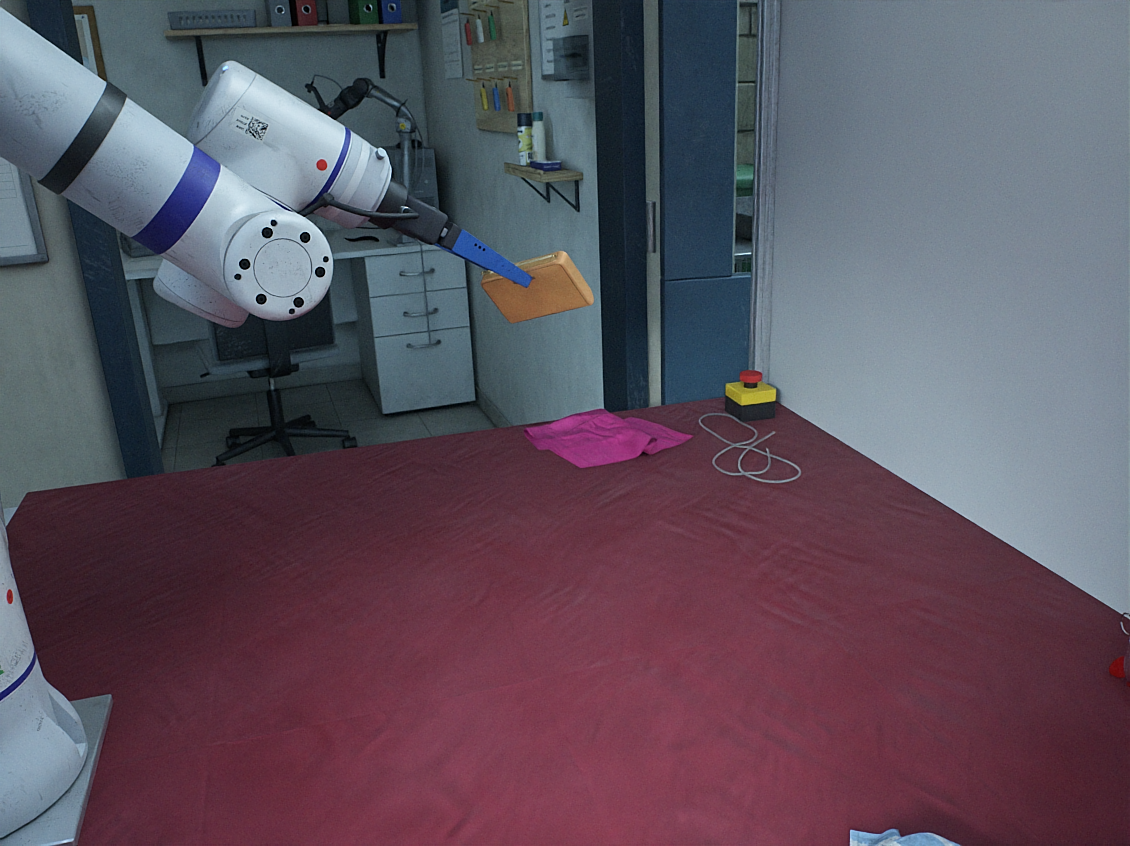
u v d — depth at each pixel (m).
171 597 1.161
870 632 1.032
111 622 1.109
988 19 1.114
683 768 0.840
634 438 1.568
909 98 1.277
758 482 1.424
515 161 3.091
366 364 4.311
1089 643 0.994
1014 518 1.192
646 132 1.892
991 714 0.891
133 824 0.796
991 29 1.112
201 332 4.139
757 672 0.971
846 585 1.129
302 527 1.336
